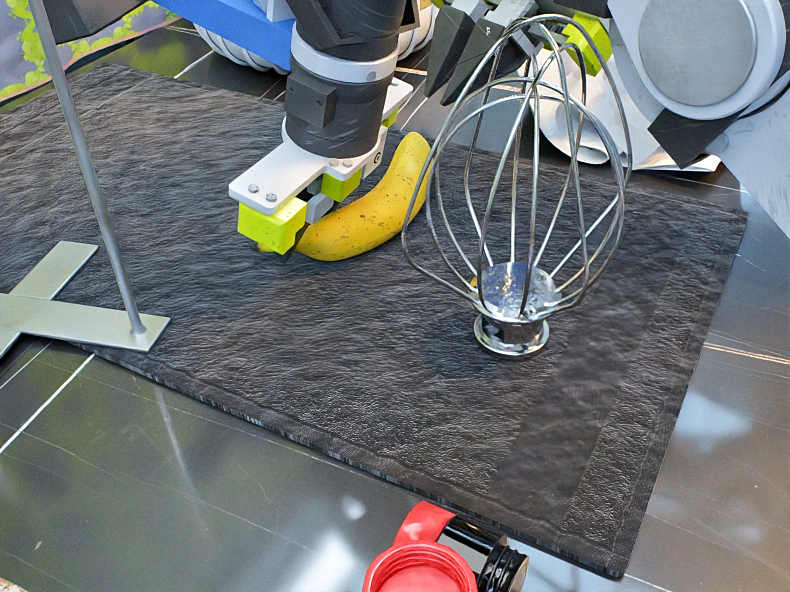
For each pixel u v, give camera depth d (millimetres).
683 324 465
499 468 385
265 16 413
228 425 416
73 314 479
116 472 394
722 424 410
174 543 361
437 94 727
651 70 235
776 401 421
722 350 453
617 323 467
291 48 409
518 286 434
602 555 347
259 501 378
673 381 429
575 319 470
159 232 552
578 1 245
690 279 498
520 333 434
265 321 475
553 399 420
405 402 421
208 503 378
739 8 206
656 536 359
